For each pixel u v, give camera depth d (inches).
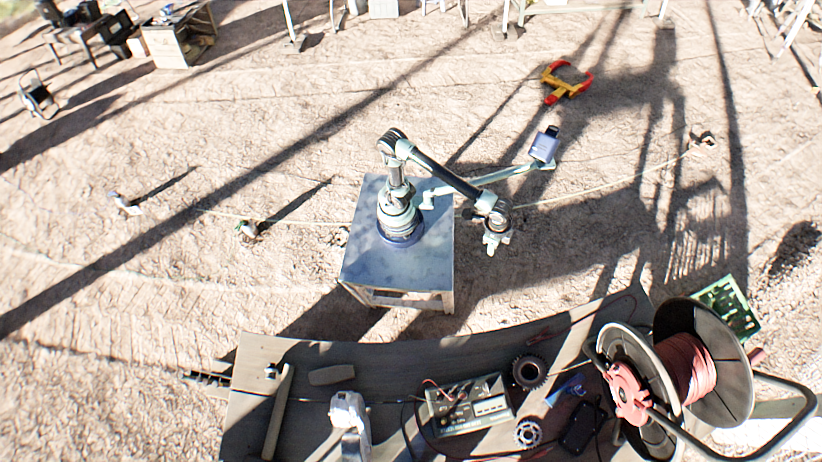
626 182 62.59
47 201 24.06
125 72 74.61
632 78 101.64
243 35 111.60
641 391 9.50
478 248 48.95
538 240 50.57
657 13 154.65
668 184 60.31
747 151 65.53
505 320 35.71
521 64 108.76
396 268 30.61
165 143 55.47
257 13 130.67
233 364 19.29
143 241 31.02
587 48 120.07
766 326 23.72
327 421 10.43
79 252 20.85
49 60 63.52
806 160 56.67
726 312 29.32
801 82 91.96
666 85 97.27
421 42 118.96
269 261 39.03
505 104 89.27
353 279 28.18
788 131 69.03
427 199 34.21
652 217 52.88
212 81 82.77
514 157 71.04
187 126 63.22
